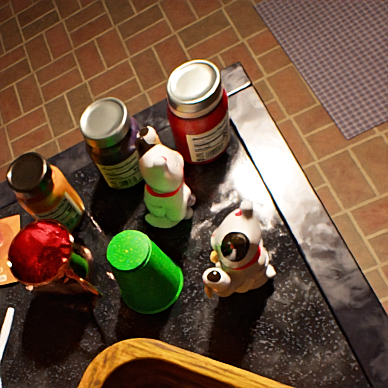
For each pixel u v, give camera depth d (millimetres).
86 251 486
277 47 1629
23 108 1967
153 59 1803
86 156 602
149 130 456
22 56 2062
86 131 480
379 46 1494
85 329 531
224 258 395
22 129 1933
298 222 482
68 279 465
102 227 563
